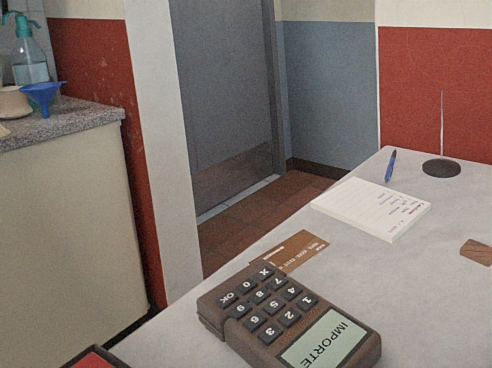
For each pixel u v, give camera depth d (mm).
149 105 1331
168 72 1382
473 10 700
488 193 612
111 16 1283
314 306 360
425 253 475
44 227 1151
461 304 396
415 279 432
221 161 2352
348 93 2481
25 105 1228
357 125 2492
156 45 1337
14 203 1085
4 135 1063
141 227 1444
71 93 1521
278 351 315
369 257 470
